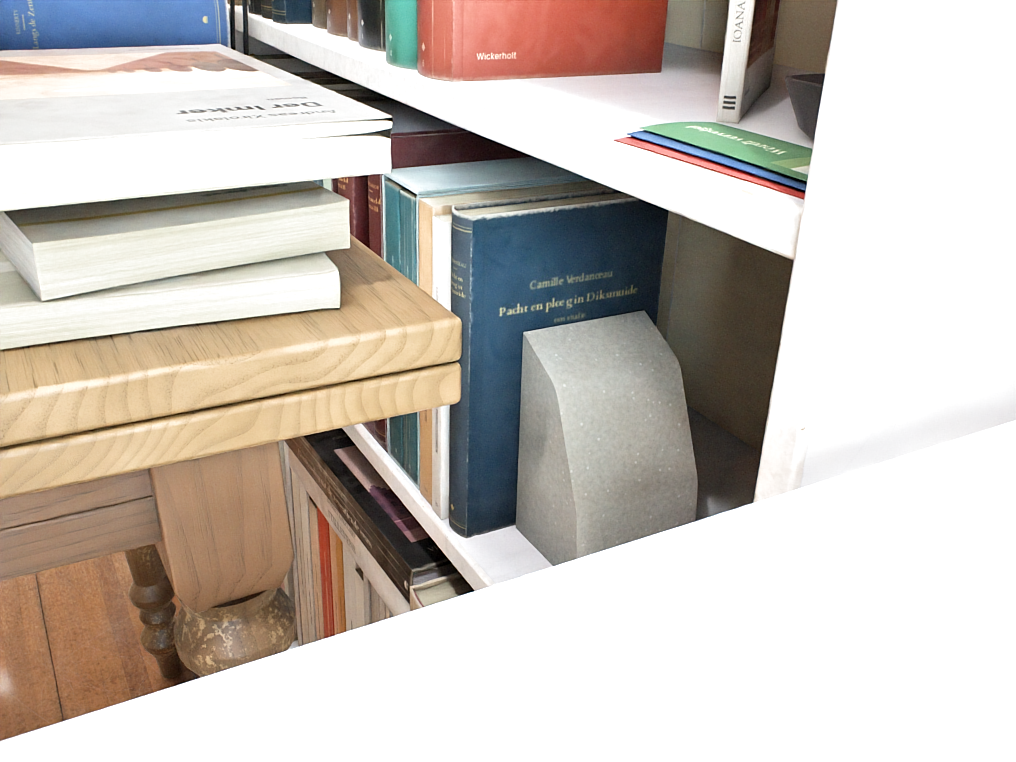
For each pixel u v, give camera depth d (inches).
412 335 14.60
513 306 22.85
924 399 13.91
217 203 14.88
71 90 15.15
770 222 12.87
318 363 14.01
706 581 7.66
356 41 27.32
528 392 23.53
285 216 14.75
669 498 23.83
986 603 7.54
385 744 6.04
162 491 16.01
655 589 7.54
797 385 12.75
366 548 30.09
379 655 6.76
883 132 11.37
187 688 6.41
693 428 30.93
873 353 12.92
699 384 31.84
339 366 14.20
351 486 30.51
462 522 24.86
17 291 13.50
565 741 6.12
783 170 13.51
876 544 8.21
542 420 23.16
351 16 27.15
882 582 7.73
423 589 25.90
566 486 22.71
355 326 14.47
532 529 24.67
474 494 24.57
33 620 51.60
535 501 24.25
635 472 23.28
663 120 17.90
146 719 6.15
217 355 13.36
